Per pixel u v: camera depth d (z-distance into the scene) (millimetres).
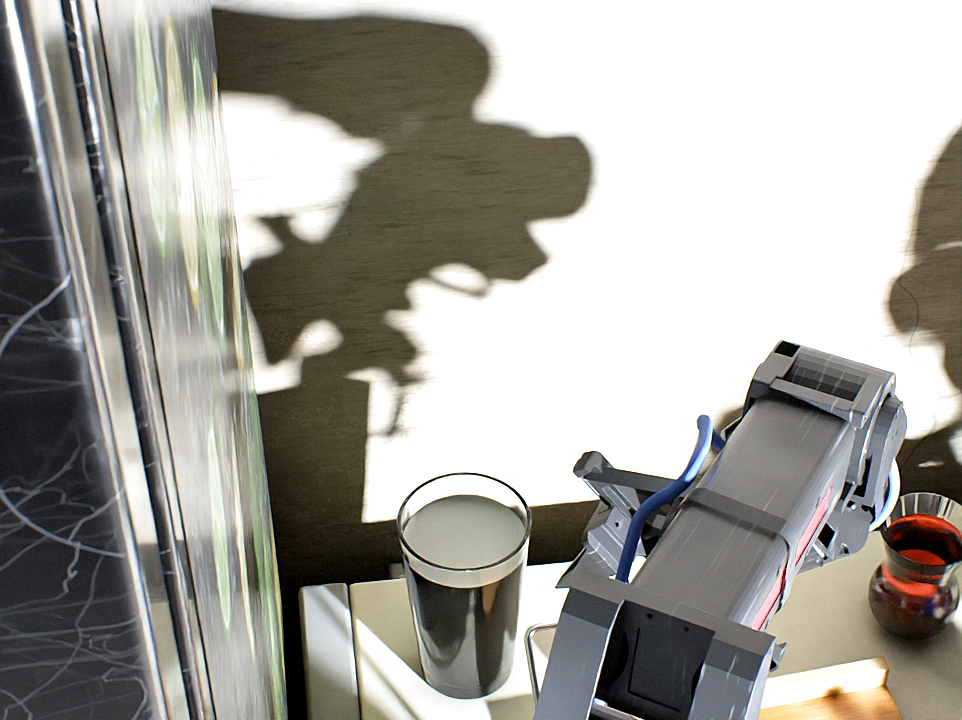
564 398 1400
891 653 1330
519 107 1218
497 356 1363
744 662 747
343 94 1194
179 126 657
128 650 427
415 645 1337
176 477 511
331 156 1225
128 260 430
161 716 448
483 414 1400
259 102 1190
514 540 1238
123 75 452
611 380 1394
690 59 1210
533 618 1355
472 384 1378
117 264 426
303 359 1341
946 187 1310
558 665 774
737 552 811
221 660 624
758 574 801
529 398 1395
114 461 391
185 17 760
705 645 762
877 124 1265
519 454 1434
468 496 1266
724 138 1256
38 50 324
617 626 788
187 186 673
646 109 1232
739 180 1282
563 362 1375
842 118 1258
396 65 1185
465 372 1369
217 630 618
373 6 1154
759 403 920
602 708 804
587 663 769
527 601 1367
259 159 1219
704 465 1469
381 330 1332
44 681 430
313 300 1305
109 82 420
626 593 772
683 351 1383
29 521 395
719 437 932
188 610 513
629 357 1380
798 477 865
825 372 942
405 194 1254
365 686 1310
